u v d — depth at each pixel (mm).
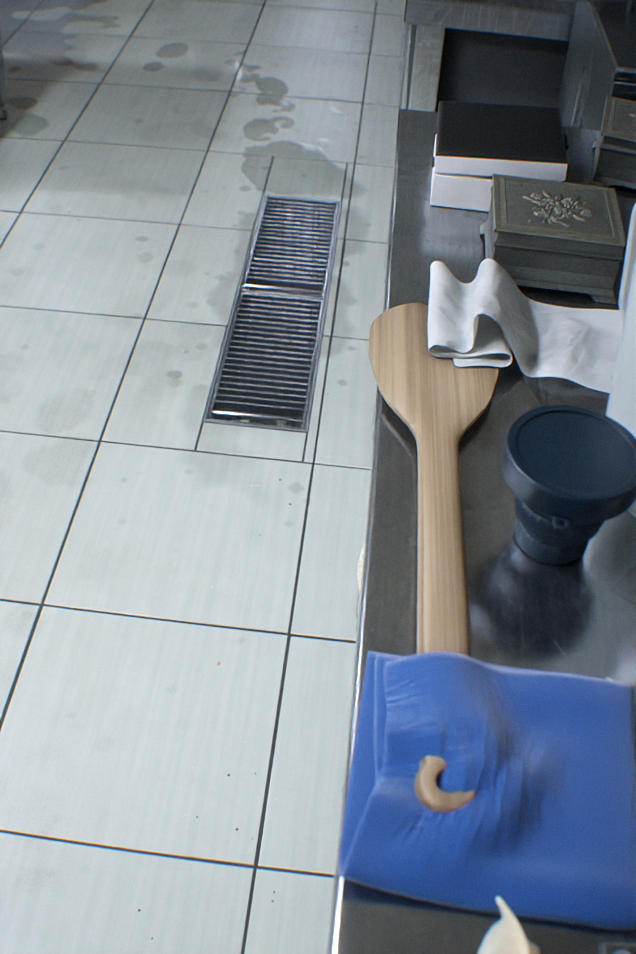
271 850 1420
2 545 1809
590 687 587
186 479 1942
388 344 816
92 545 1816
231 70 3297
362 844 511
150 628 1692
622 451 636
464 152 958
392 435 756
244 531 1853
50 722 1556
